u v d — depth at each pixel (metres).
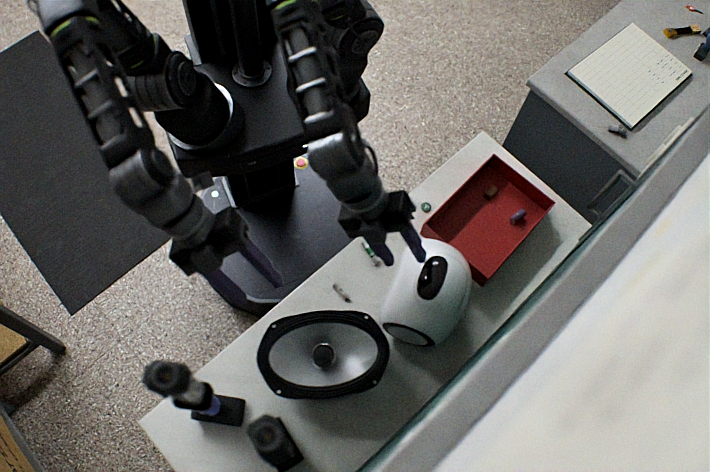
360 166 0.797
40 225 2.139
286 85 1.267
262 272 0.850
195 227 0.766
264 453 0.667
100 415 1.865
